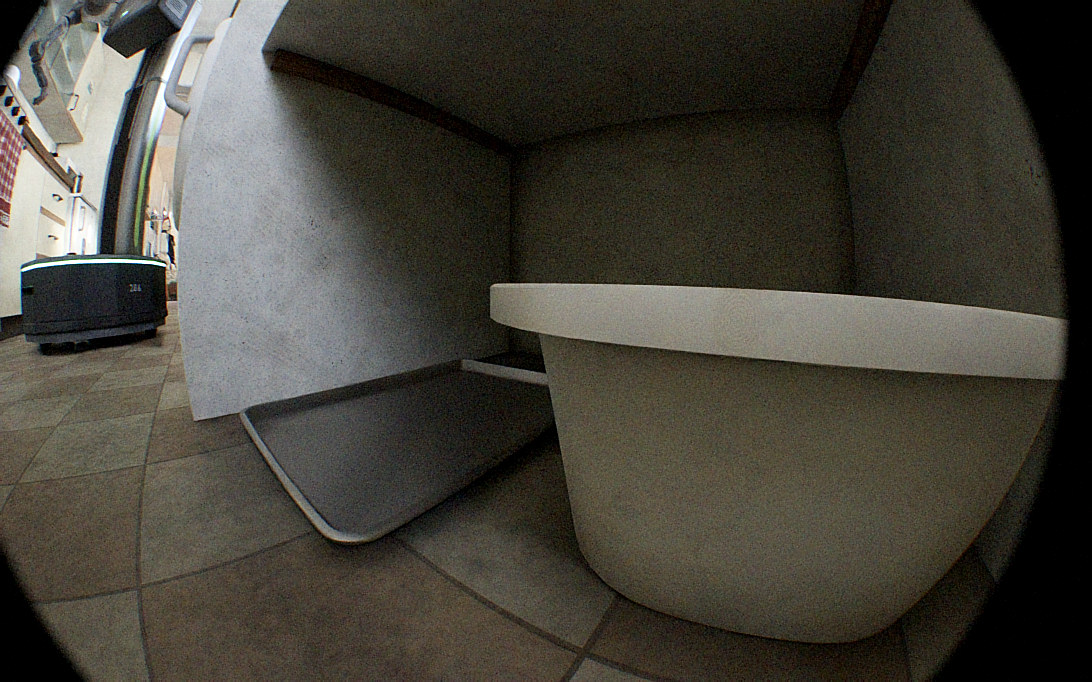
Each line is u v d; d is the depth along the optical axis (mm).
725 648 68
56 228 593
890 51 96
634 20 249
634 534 98
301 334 349
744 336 53
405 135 445
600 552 117
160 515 104
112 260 441
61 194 583
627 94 409
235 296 280
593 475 110
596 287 73
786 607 59
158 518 101
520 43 312
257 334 304
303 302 350
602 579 120
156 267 635
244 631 64
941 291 110
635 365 87
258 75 251
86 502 70
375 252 429
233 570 95
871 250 247
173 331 788
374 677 65
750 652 61
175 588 65
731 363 69
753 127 379
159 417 222
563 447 134
